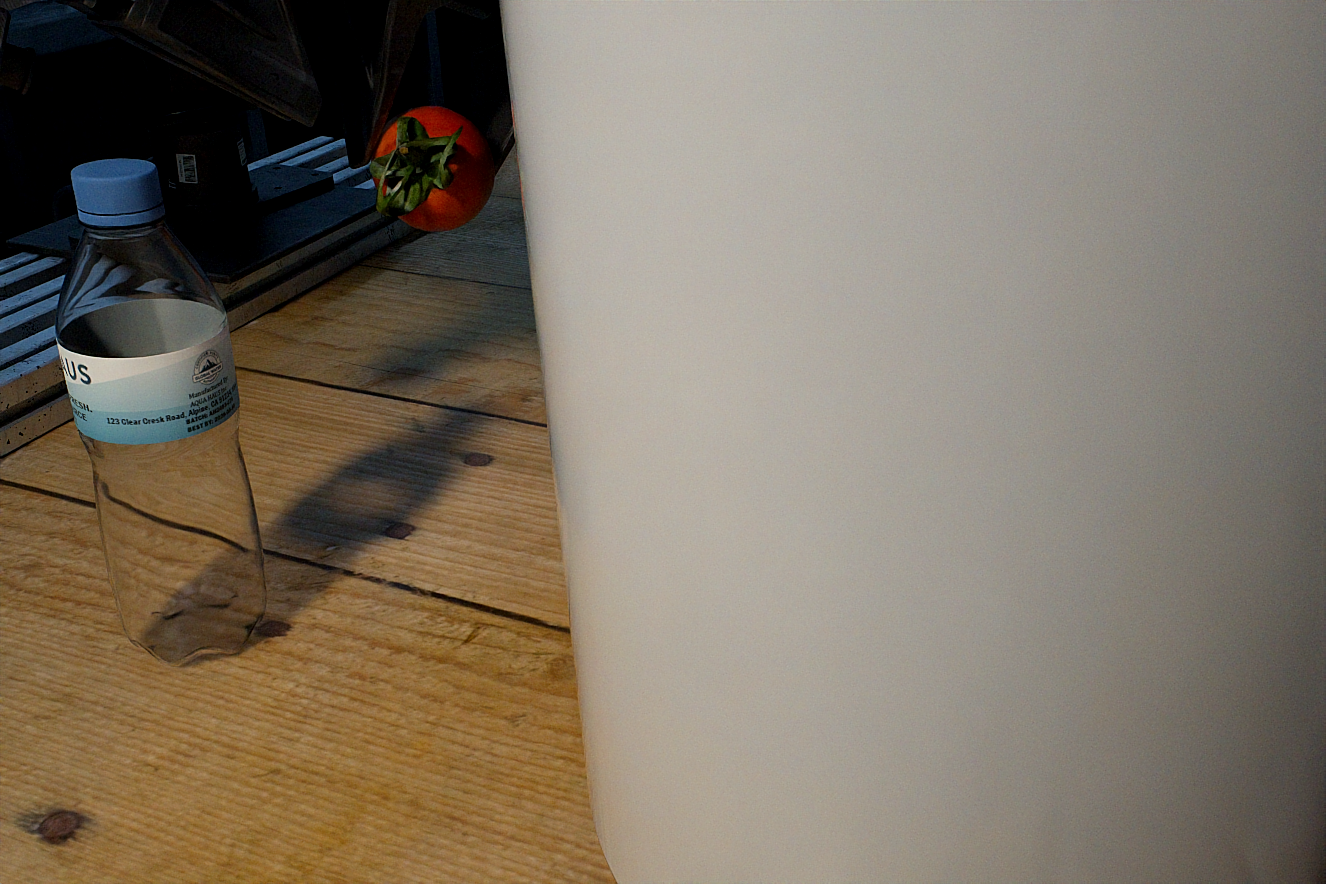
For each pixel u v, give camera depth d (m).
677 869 0.342
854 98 0.203
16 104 2.557
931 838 0.281
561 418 0.314
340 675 0.507
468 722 0.480
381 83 0.519
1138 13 0.183
